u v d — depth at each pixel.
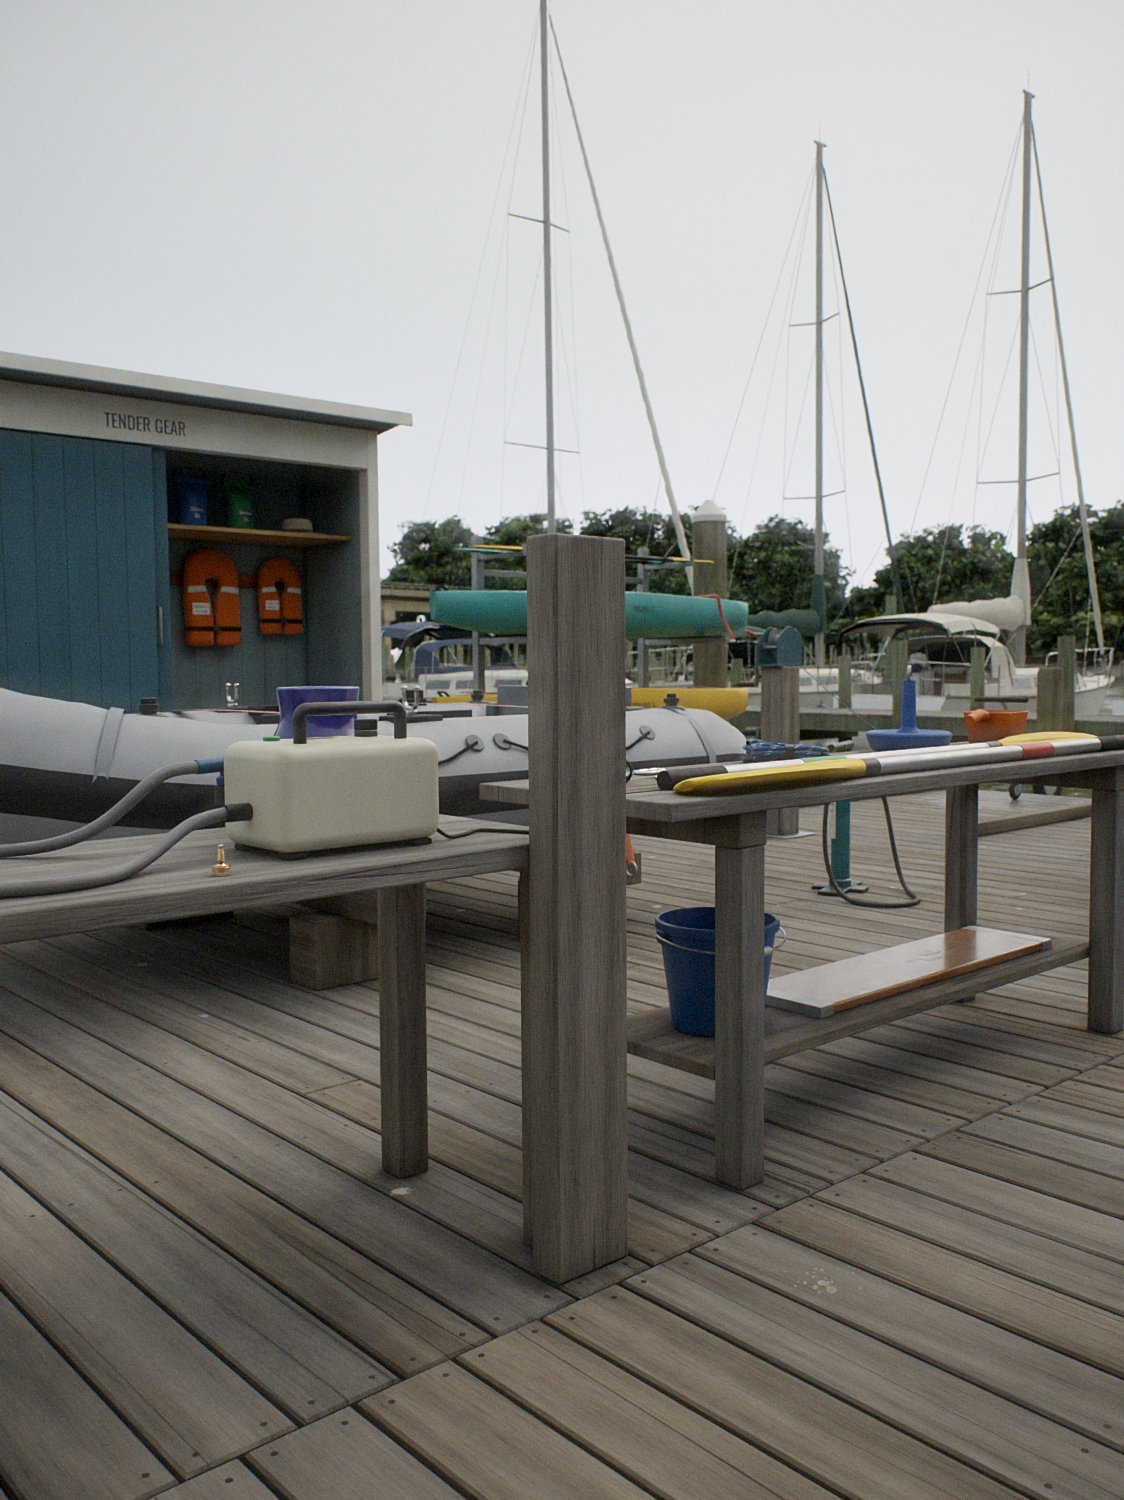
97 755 3.020
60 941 4.092
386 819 1.741
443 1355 1.623
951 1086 2.636
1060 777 3.037
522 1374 1.577
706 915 2.484
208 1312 1.735
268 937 4.121
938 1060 2.800
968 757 2.560
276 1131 2.407
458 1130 2.399
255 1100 2.575
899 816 7.184
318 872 1.577
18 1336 1.682
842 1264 1.859
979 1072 2.718
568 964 1.778
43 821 2.987
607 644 1.800
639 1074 2.719
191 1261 1.884
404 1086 2.169
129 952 3.924
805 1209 2.045
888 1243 1.924
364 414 6.755
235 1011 3.243
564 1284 1.803
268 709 4.479
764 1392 1.535
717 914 2.122
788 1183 2.144
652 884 5.043
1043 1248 1.905
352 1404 1.527
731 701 9.219
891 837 4.858
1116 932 2.974
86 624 6.047
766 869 5.392
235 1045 2.949
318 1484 1.372
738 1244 1.925
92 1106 2.552
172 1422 1.486
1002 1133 2.367
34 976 3.627
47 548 5.912
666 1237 1.947
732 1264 1.861
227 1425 1.478
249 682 7.422
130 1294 1.787
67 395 5.930
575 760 1.770
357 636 7.228
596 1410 1.501
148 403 6.185
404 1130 2.173
